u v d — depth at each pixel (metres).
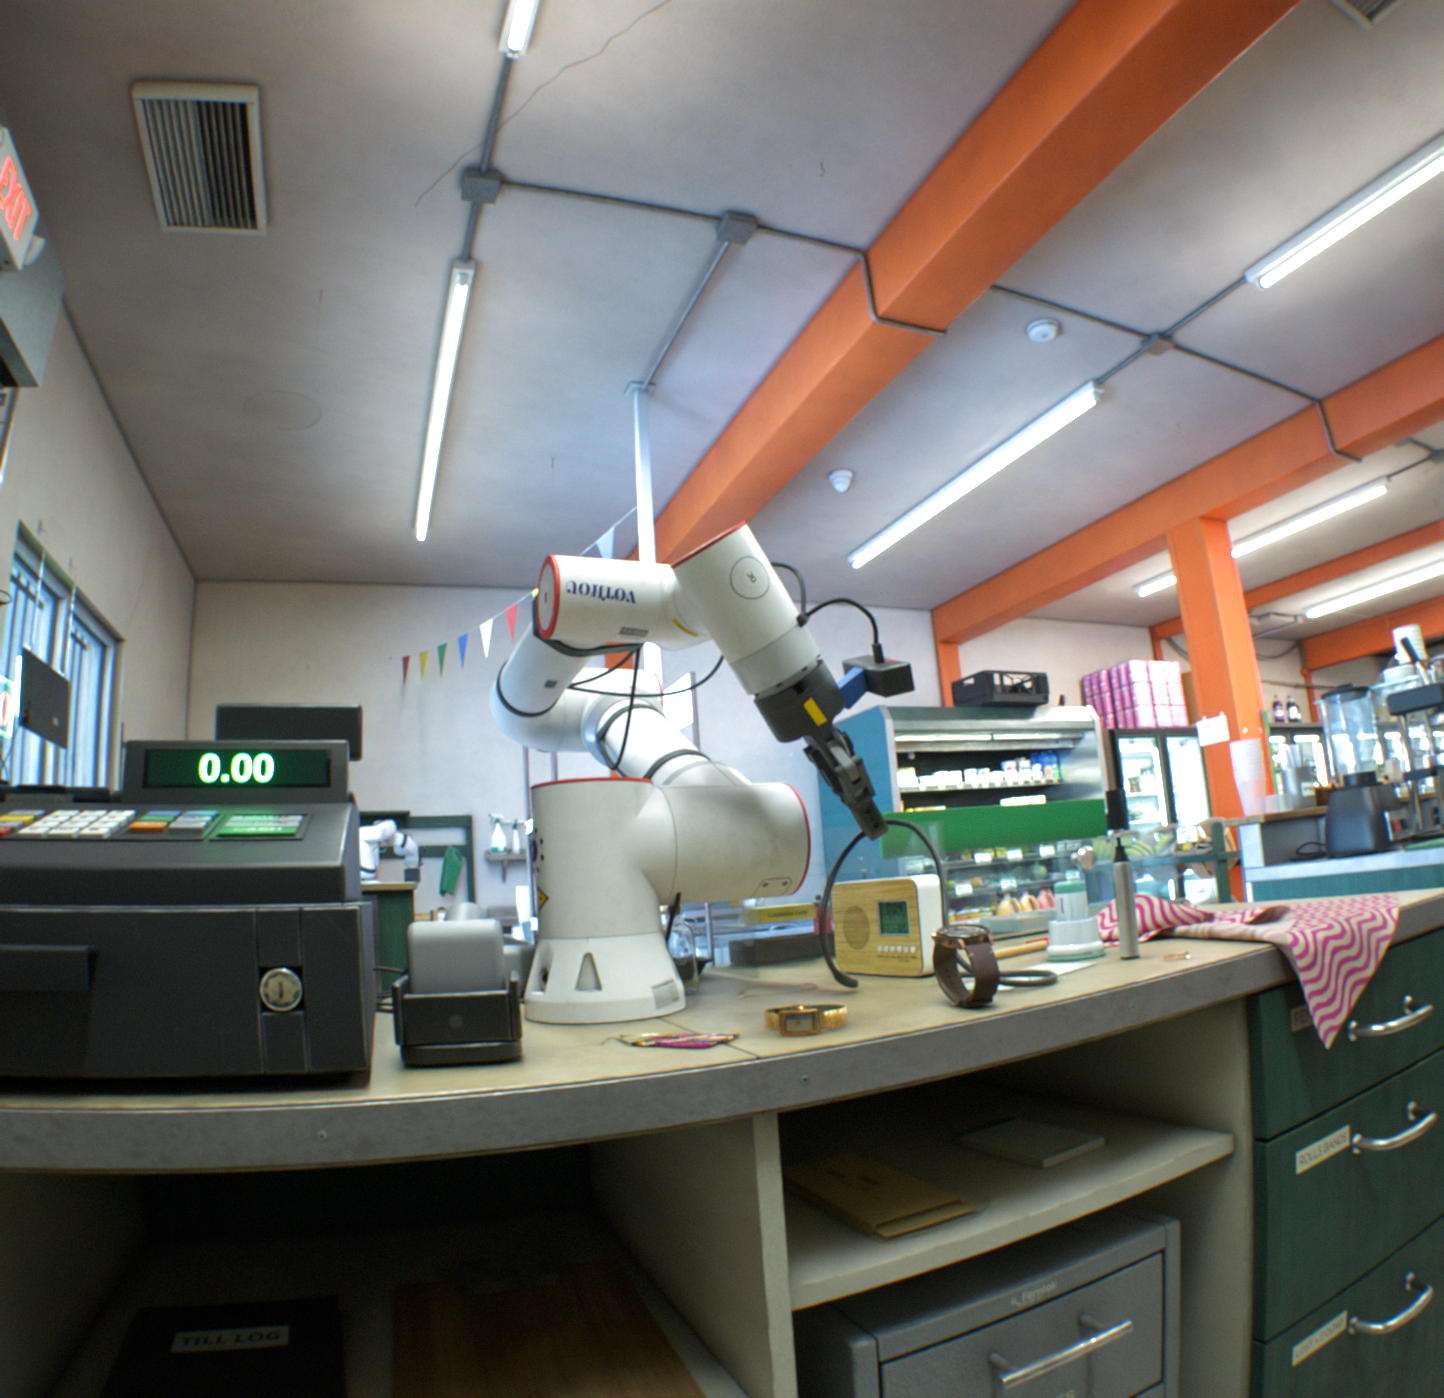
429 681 5.848
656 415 4.049
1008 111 2.199
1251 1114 0.736
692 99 2.238
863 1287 0.578
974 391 3.988
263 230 2.450
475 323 3.203
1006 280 3.151
